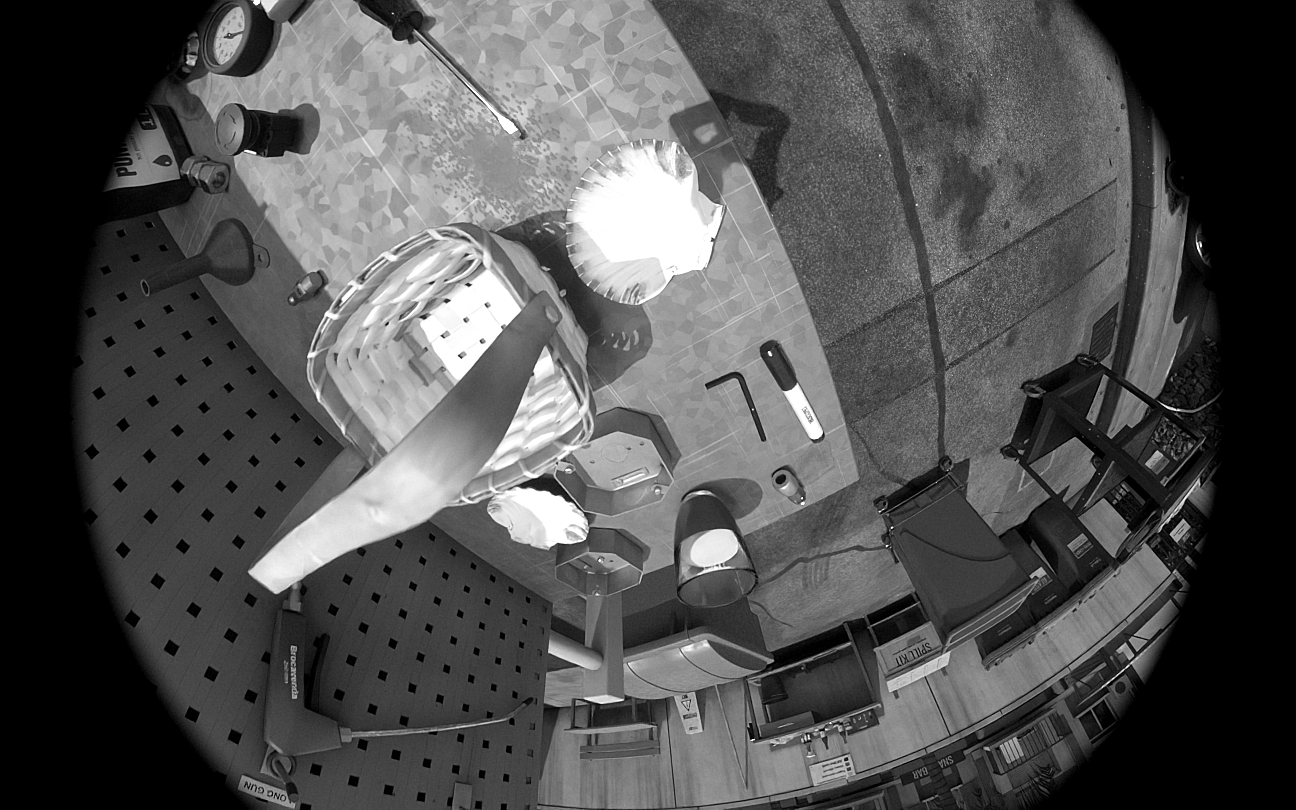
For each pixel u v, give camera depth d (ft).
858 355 4.350
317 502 0.584
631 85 0.683
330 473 0.637
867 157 3.078
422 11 0.517
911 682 7.801
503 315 0.951
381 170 0.717
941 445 5.450
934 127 2.832
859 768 6.727
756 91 2.761
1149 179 2.314
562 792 9.819
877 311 4.040
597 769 10.296
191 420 0.630
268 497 0.803
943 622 3.943
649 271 0.889
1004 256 3.621
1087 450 6.607
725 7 2.304
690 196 0.782
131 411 0.444
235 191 0.639
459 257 0.703
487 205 0.806
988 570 3.838
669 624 3.210
